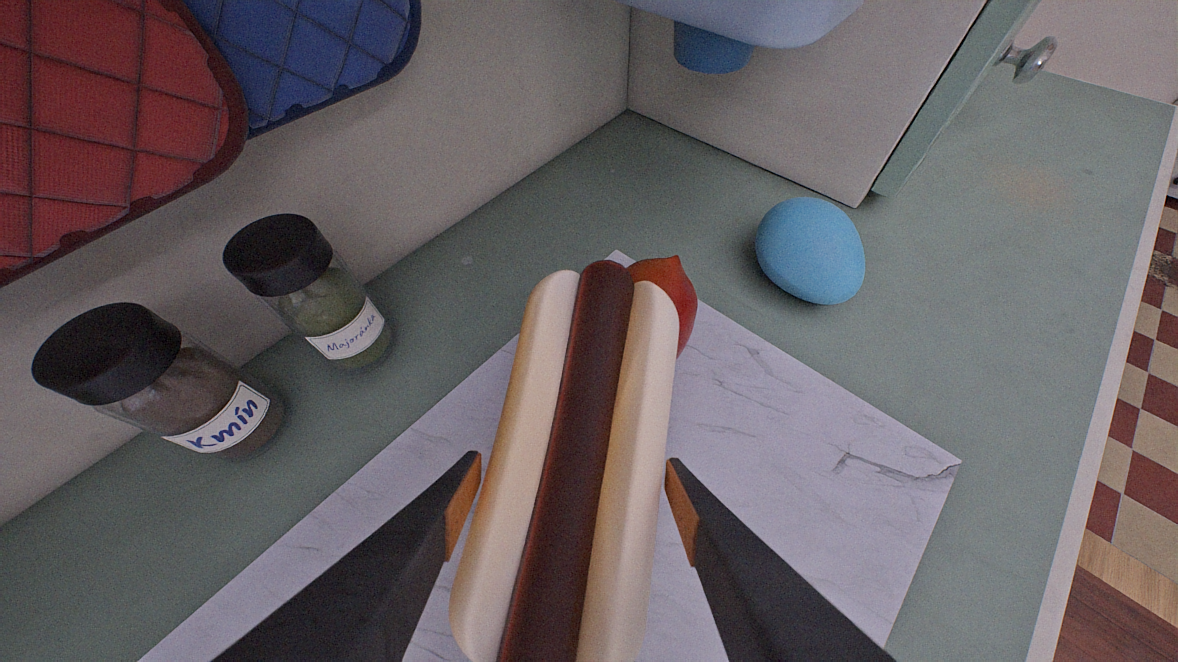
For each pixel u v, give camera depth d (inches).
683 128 15.88
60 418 8.63
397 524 4.13
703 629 7.50
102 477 9.36
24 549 8.59
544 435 5.97
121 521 8.84
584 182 14.63
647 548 5.24
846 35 10.82
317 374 10.67
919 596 7.80
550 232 13.30
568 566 5.01
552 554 5.06
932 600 7.77
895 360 10.52
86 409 8.88
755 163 14.82
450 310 11.70
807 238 10.04
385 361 10.84
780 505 8.61
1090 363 10.36
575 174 14.88
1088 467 9.08
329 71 7.87
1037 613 7.62
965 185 14.09
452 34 10.31
